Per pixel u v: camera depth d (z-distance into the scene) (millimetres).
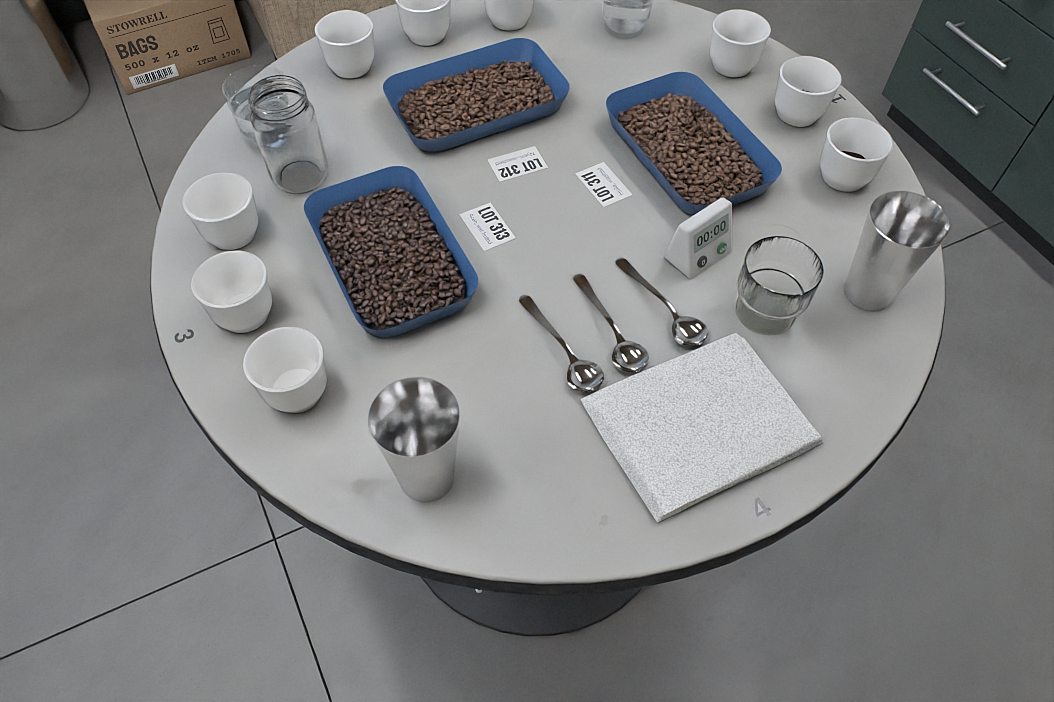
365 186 1068
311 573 1746
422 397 801
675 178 1083
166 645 1663
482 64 1219
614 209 1074
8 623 1686
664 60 1244
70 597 1716
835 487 856
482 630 1681
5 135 2496
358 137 1148
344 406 908
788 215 1068
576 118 1171
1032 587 1733
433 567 809
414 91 1183
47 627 1682
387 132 1154
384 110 1180
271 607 1706
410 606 1708
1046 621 1694
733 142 1119
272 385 914
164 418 1953
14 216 2312
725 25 1217
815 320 975
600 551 817
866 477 1873
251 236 1027
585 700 1607
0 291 2164
